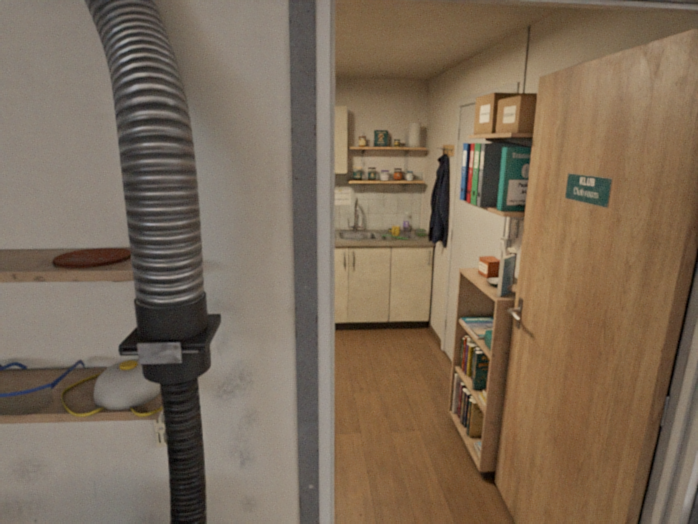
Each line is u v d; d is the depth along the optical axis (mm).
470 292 2769
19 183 854
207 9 804
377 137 4347
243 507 1080
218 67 829
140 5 672
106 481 1034
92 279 729
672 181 1165
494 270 2518
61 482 1026
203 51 821
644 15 1542
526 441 2034
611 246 1422
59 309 922
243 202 896
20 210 867
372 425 2922
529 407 2005
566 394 1692
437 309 4189
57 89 818
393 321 4439
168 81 625
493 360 2267
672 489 1223
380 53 3128
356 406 3134
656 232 1224
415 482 2426
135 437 1010
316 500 1083
